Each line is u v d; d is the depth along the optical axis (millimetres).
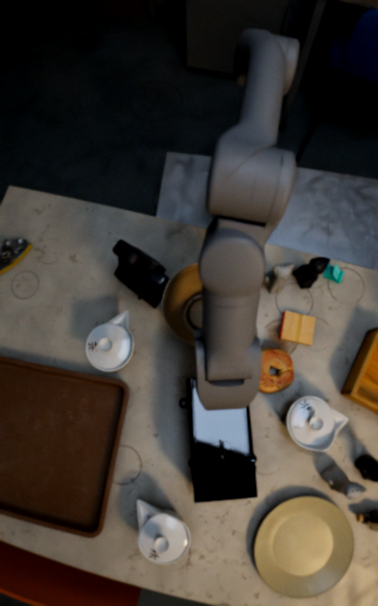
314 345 698
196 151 1654
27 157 1642
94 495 624
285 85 389
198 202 849
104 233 751
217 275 318
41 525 592
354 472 641
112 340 633
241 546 608
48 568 623
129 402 668
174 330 628
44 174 1619
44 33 1861
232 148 267
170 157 879
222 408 470
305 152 1661
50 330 700
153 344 695
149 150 1653
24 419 655
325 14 1620
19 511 605
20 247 735
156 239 749
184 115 1705
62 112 1709
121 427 636
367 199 858
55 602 539
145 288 670
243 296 337
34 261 734
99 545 605
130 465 641
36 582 575
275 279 668
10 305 711
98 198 1589
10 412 657
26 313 707
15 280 724
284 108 1550
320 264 627
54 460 638
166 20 1882
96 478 632
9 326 701
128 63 1792
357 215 846
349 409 669
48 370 659
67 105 1720
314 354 694
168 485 633
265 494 631
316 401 616
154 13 1850
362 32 975
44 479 629
